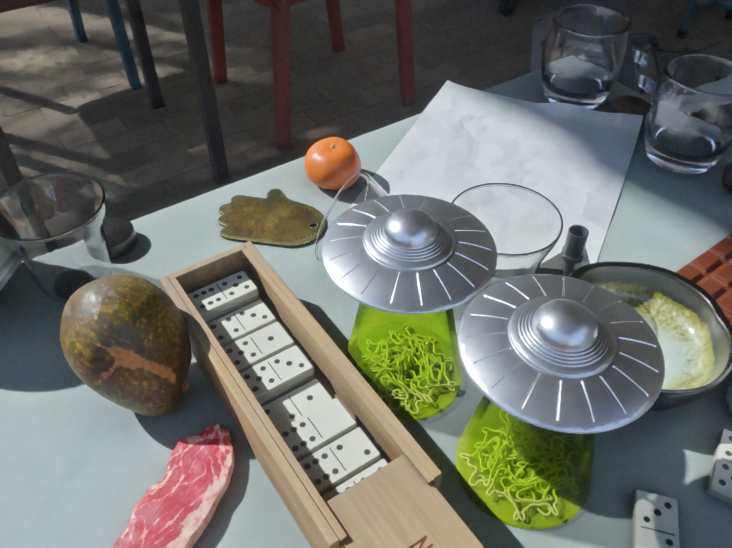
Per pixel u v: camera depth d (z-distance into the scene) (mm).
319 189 624
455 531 344
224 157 1827
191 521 383
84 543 384
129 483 411
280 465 367
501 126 700
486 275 371
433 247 371
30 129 2083
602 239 571
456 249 379
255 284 516
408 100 2160
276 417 429
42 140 2038
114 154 1983
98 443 431
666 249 563
